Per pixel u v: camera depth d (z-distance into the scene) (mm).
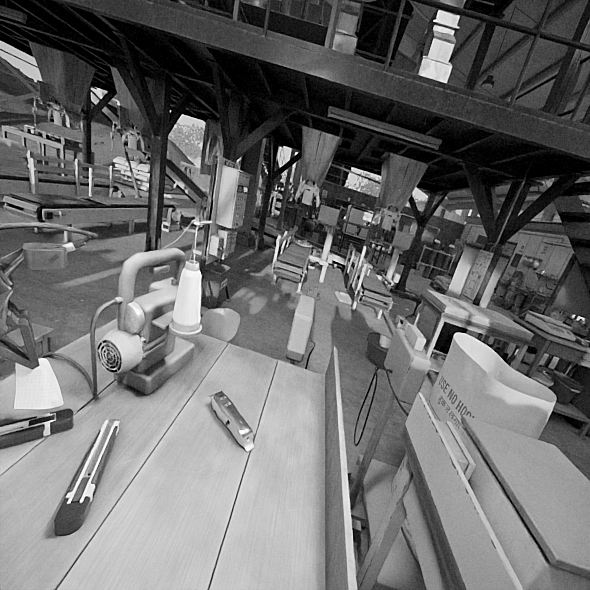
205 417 596
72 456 450
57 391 451
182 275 545
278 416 661
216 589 356
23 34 4070
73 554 347
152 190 3718
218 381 711
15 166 4047
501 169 3150
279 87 3181
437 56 3833
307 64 2220
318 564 413
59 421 473
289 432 626
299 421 666
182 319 558
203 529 411
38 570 326
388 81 2183
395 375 1123
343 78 2215
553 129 2134
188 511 426
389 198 4330
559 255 8335
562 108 2932
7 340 393
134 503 415
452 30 3876
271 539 424
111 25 2522
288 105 3244
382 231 5189
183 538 394
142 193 9487
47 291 2481
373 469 1592
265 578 380
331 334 3413
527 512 468
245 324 3000
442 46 3779
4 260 363
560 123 2141
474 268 3575
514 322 2868
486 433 640
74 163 4952
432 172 4881
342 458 470
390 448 1945
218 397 611
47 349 786
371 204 14471
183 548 384
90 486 400
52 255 380
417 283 9000
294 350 1090
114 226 4934
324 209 4836
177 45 2744
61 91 4518
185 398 628
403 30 7033
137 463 469
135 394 598
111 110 6821
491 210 3632
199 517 423
